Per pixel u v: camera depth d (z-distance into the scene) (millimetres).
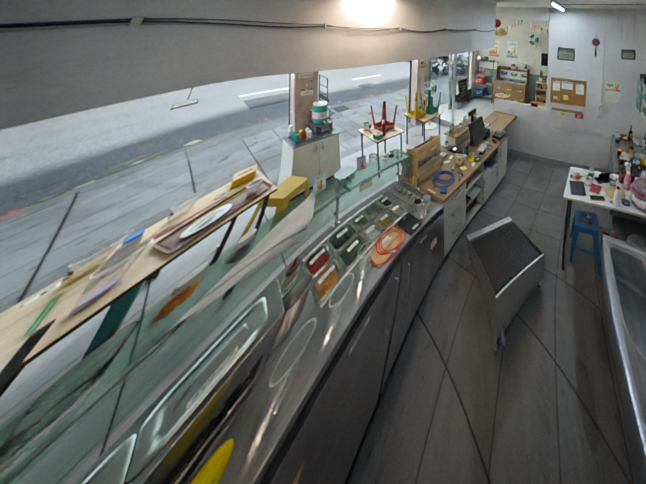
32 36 633
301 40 1168
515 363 1379
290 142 2419
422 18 2223
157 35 720
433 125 5213
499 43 7928
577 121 3822
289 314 1050
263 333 980
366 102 6189
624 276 1406
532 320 1514
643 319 1267
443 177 2232
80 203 2659
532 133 4132
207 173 2718
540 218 2480
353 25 1524
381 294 1196
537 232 2245
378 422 1280
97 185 2833
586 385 1363
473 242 1868
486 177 2739
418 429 1260
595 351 1448
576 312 1568
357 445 1188
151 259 1503
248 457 905
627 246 1460
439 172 2297
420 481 1199
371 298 1170
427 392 1316
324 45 1310
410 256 1404
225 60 835
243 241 1010
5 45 622
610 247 1458
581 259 1908
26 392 1658
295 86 2761
